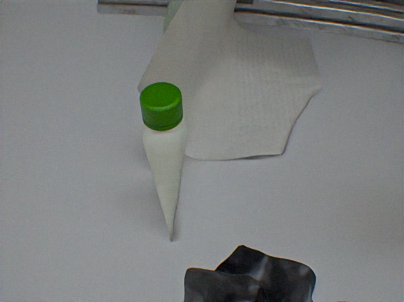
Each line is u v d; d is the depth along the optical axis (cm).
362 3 60.1
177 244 41.6
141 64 58.2
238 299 35.4
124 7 64.9
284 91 51.6
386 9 59.7
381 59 58.4
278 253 40.7
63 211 44.1
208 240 41.8
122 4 64.9
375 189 44.9
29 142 50.1
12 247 41.5
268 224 42.7
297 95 50.8
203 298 34.7
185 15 41.3
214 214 43.6
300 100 50.5
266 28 62.8
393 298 37.3
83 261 40.6
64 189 45.8
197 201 44.6
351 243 41.1
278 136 47.6
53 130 51.1
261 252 39.5
